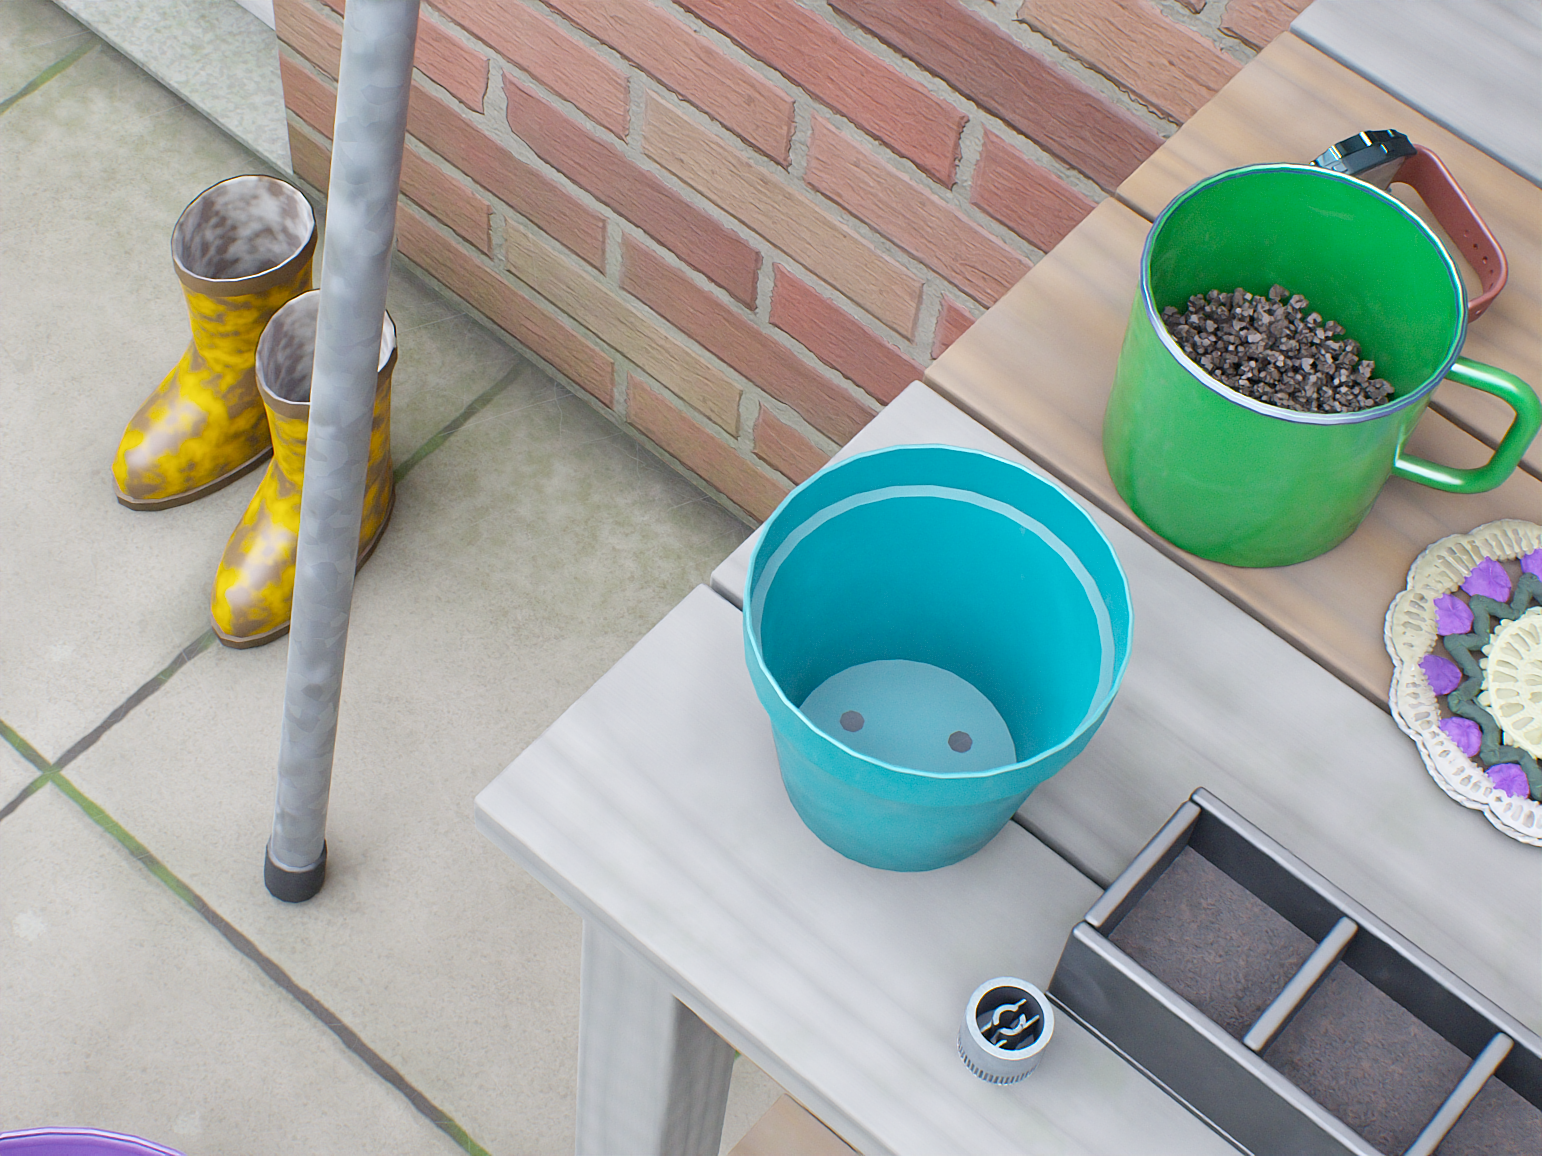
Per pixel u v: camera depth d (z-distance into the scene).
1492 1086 0.786
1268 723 0.875
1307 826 0.856
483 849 1.762
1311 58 1.032
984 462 0.807
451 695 1.822
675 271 1.747
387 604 1.858
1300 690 0.882
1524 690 0.877
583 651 1.845
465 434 1.937
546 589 1.871
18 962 1.706
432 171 1.888
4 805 1.764
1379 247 0.890
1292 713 0.877
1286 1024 0.786
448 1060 1.684
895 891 0.837
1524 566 0.906
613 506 1.910
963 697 0.871
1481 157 1.009
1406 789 0.864
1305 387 0.905
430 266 1.987
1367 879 0.847
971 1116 0.799
